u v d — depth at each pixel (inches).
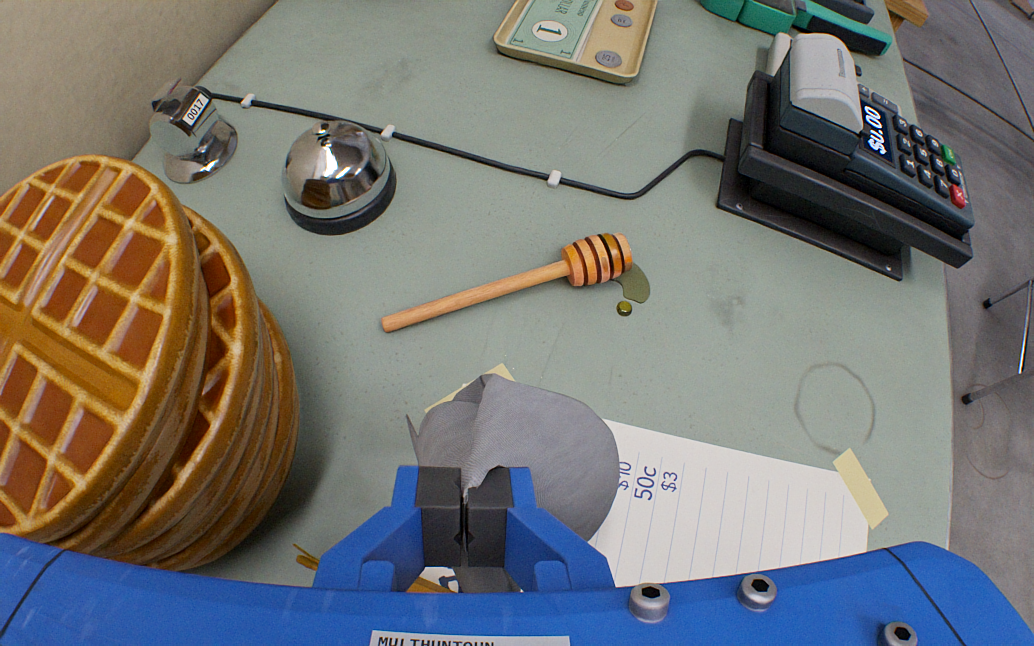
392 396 12.12
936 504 12.47
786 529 11.83
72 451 5.35
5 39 7.56
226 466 7.77
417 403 12.12
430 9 18.15
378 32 17.32
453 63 16.89
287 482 11.00
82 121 11.79
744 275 14.64
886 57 21.37
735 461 12.40
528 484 4.55
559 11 18.29
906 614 2.77
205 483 7.09
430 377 12.41
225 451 7.34
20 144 9.68
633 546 11.35
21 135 9.60
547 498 5.53
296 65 16.27
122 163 7.13
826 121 12.01
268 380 9.22
